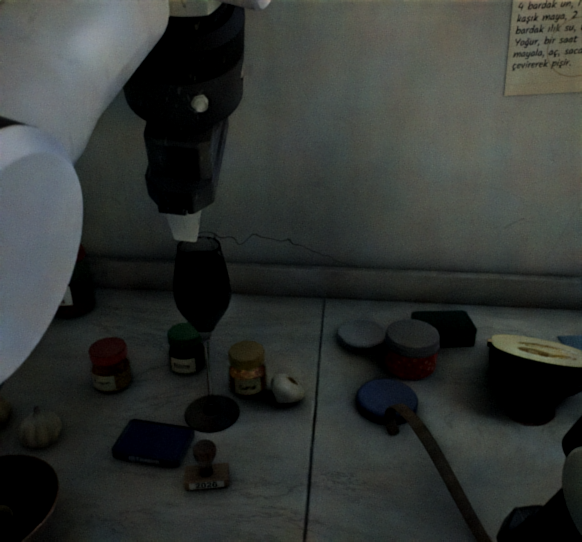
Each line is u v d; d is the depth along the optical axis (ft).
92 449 2.406
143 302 3.487
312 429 2.516
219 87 1.274
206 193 1.499
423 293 3.440
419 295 3.449
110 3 0.791
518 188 3.170
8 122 0.456
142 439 2.403
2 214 0.441
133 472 2.294
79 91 0.724
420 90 2.989
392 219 3.325
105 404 2.658
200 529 2.057
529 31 2.808
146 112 1.316
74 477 2.272
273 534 2.038
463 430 2.500
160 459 2.301
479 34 2.843
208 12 1.090
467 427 2.517
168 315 3.353
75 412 2.610
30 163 0.456
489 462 2.336
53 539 2.022
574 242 3.278
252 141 3.200
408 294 3.453
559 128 3.006
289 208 3.357
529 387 2.558
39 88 0.667
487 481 2.248
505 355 2.566
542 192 3.167
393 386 2.699
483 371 2.872
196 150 1.396
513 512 1.591
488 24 2.819
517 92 2.940
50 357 2.987
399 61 2.936
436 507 2.139
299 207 3.348
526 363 2.504
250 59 3.004
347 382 2.797
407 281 3.414
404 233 3.357
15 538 2.008
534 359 2.504
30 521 2.070
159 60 1.171
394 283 3.429
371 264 3.468
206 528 2.061
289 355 2.997
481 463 2.331
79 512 2.124
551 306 3.395
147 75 1.215
